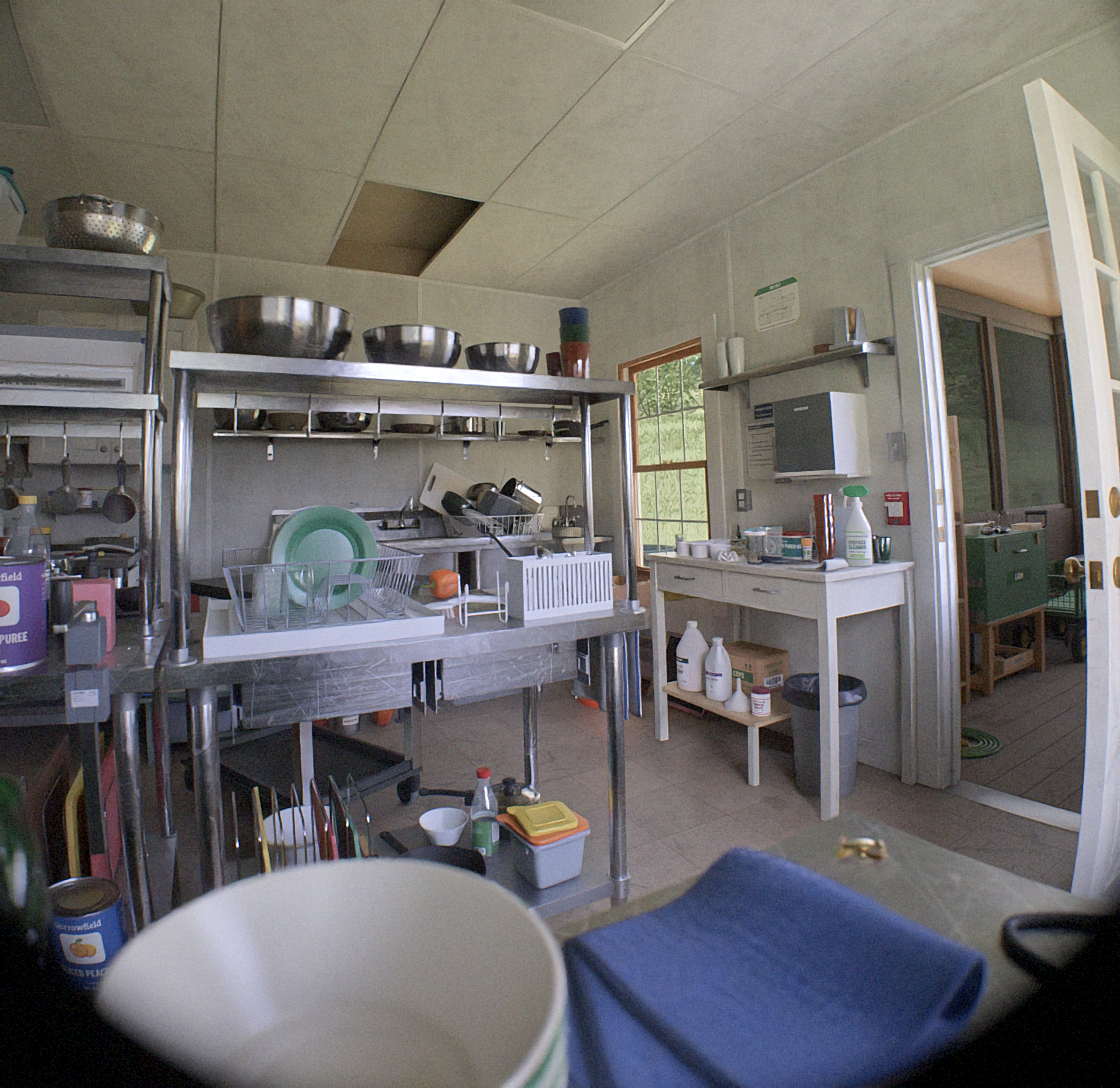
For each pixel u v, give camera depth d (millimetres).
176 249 3518
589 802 2331
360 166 2740
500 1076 176
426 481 4000
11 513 3022
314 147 2563
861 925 261
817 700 2258
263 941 224
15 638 957
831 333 2774
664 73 2163
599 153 2701
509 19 1880
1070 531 4677
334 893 245
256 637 1135
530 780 1840
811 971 255
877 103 2315
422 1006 221
